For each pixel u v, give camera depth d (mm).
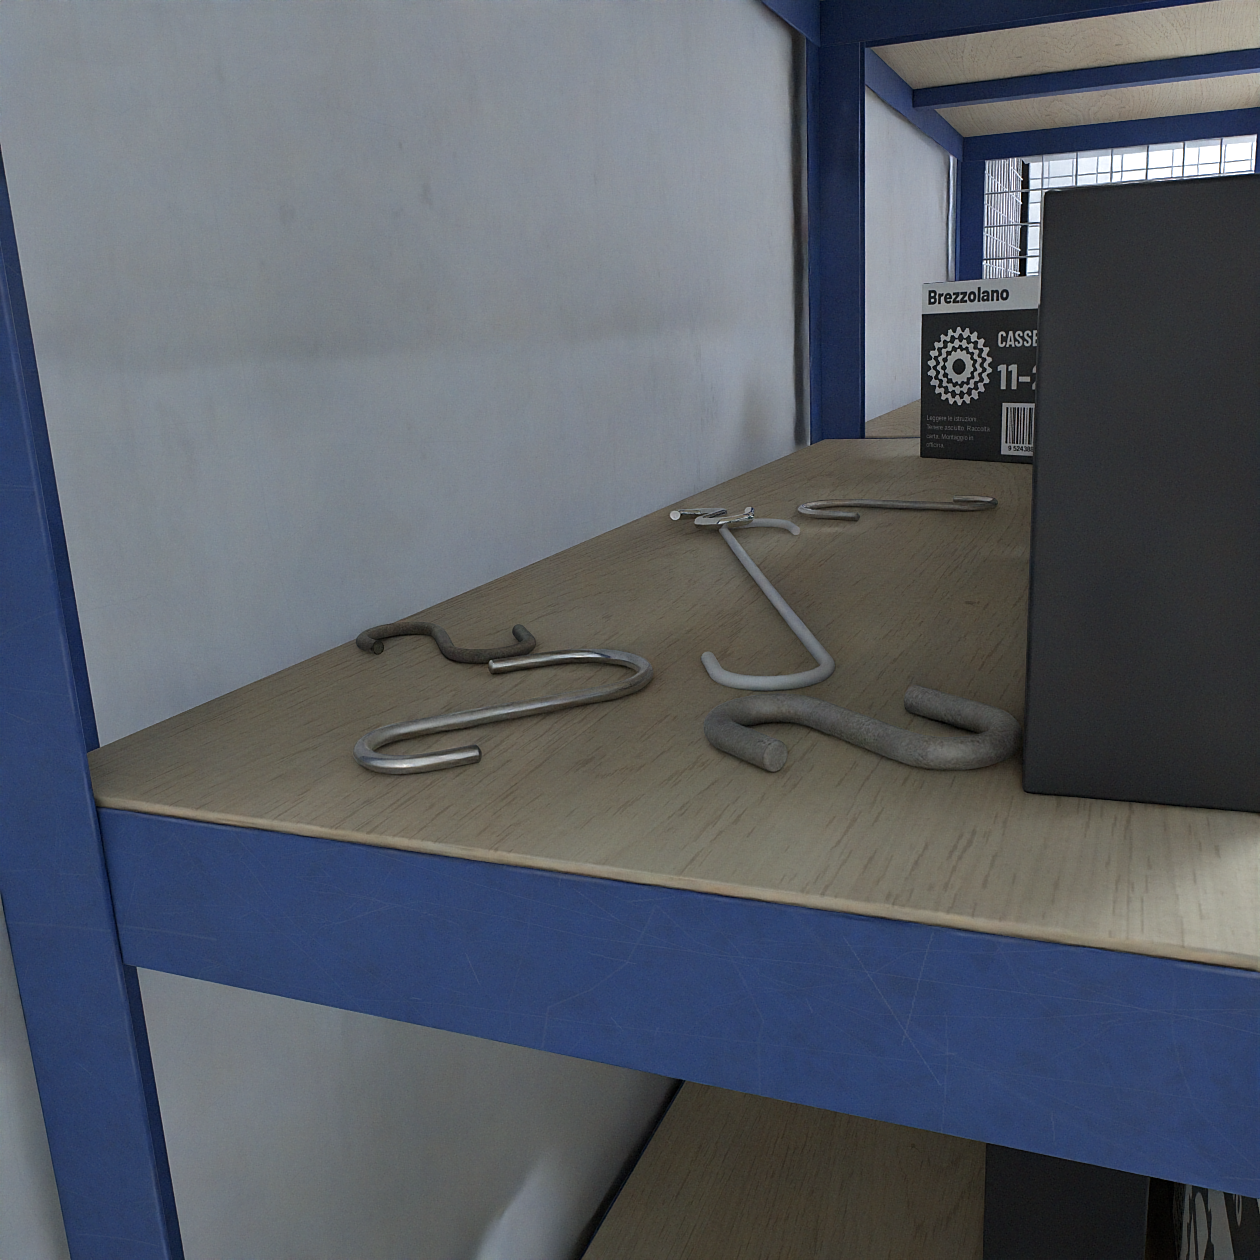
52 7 330
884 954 222
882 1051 227
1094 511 249
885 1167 730
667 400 780
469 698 362
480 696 363
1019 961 212
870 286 1349
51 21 330
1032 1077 216
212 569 399
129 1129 315
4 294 262
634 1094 788
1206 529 243
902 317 1541
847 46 1016
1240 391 235
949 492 734
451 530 539
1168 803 259
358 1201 497
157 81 366
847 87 1024
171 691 384
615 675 379
